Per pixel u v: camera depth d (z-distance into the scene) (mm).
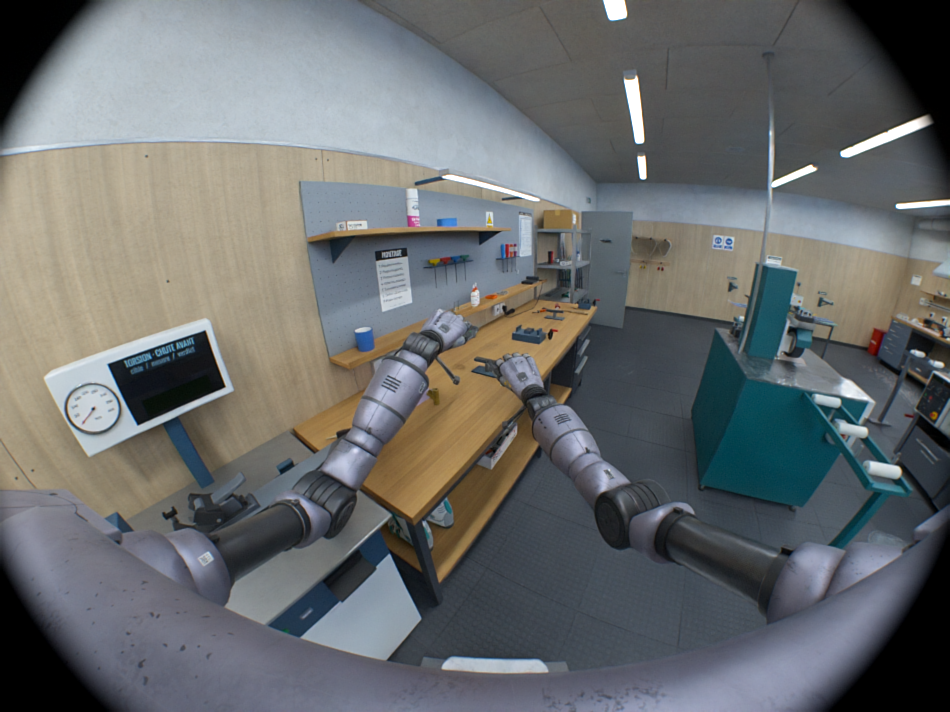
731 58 910
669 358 3477
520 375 1016
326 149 931
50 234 316
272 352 941
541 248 3034
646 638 814
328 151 942
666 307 5412
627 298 5843
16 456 268
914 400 1566
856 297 2985
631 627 877
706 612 835
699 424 1892
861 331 3043
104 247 440
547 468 1927
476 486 1562
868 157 1208
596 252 4541
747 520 1212
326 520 435
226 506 506
